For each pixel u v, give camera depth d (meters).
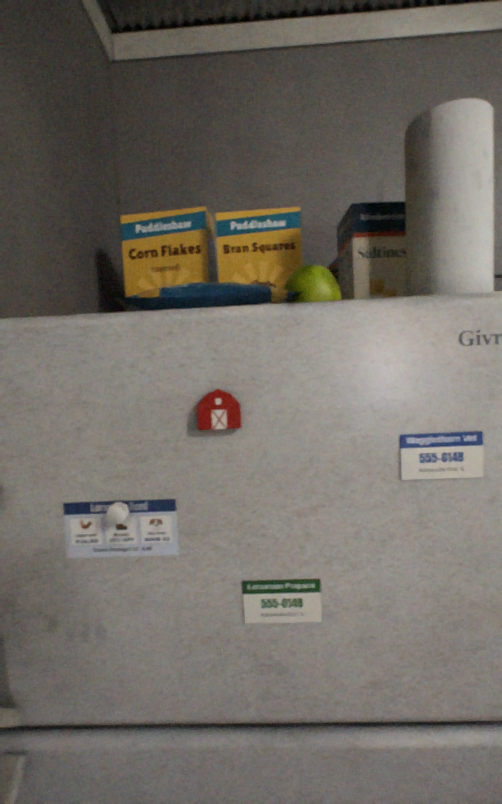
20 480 0.472
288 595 0.468
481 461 0.448
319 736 0.486
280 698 0.479
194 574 0.472
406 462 0.452
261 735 0.490
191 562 0.471
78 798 0.499
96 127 1.021
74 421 0.464
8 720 0.467
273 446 0.458
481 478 0.451
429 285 0.601
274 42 1.101
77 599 0.480
